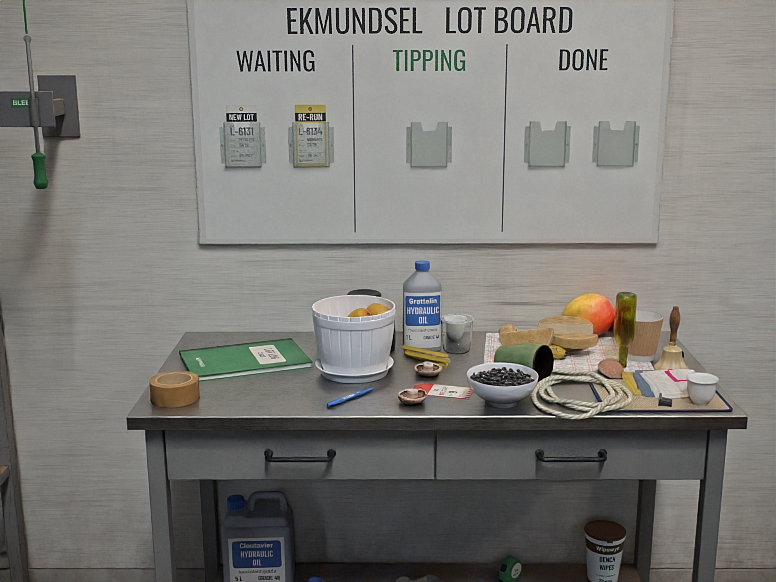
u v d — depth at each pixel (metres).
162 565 2.260
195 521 2.885
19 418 2.806
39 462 2.840
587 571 2.746
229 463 2.195
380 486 2.852
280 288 2.702
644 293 2.698
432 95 2.549
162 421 2.136
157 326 2.732
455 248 2.669
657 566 2.912
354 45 2.518
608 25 2.501
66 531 2.896
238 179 2.609
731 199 2.630
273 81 2.543
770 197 2.628
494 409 2.166
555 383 2.315
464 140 2.578
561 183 2.605
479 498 2.859
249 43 2.519
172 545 2.269
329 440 2.179
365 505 2.868
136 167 2.619
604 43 2.513
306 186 2.612
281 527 2.651
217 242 2.653
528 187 2.609
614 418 2.127
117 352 2.753
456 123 2.567
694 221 2.646
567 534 2.887
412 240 2.648
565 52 2.519
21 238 2.671
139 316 2.725
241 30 2.511
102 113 2.583
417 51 2.521
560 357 2.465
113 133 2.596
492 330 2.728
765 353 2.740
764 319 2.715
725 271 2.680
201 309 2.719
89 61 2.549
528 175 2.601
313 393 2.265
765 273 2.681
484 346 2.595
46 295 2.712
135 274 2.694
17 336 2.743
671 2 2.486
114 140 2.601
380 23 2.504
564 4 2.489
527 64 2.527
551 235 2.642
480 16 2.498
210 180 2.610
